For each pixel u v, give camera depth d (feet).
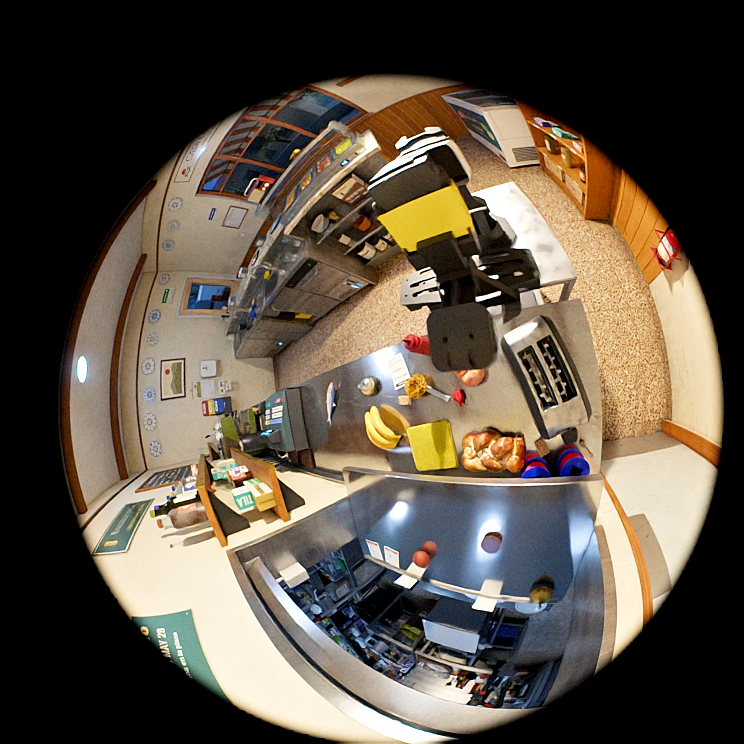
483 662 2.891
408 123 1.927
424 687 2.320
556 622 2.832
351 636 11.270
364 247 5.050
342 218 3.531
